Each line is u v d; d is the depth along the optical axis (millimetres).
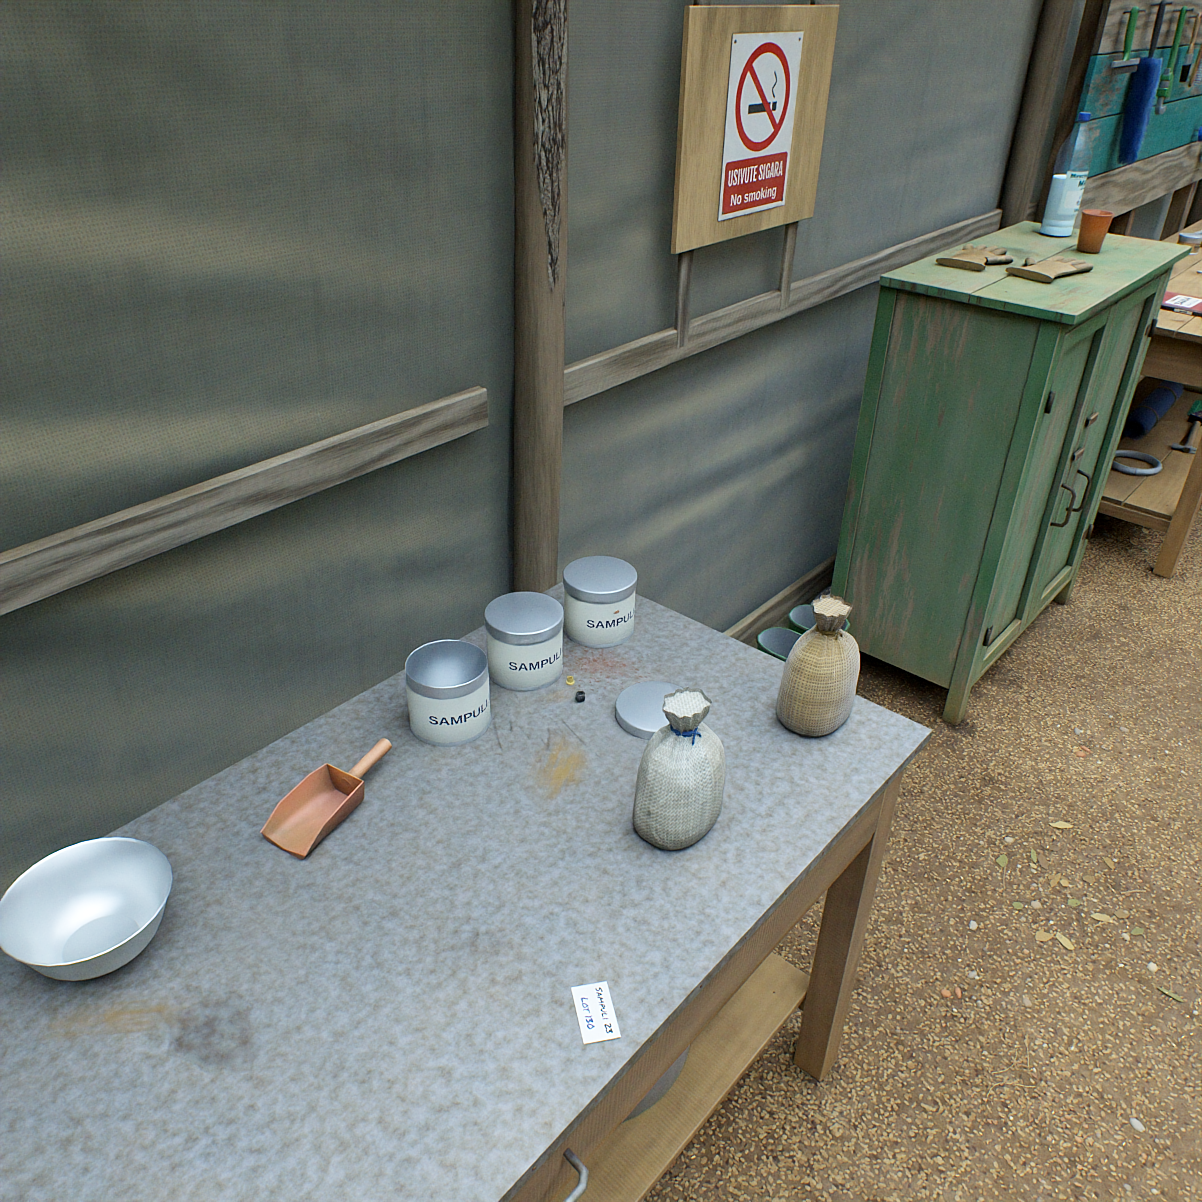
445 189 1548
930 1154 1765
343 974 1121
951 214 2983
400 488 1698
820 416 2815
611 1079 1023
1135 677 3003
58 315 1184
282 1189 922
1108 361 2633
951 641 2700
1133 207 3954
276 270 1375
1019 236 2827
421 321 1602
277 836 1294
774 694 1578
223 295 1330
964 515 2533
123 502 1331
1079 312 2177
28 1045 1040
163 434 1344
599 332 1937
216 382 1375
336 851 1277
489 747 1456
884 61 2403
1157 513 3472
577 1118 991
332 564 1636
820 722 1463
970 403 2411
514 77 1563
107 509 1318
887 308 2452
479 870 1255
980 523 2513
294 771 1403
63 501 1266
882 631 2836
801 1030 1854
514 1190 937
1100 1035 1973
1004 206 3183
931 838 2419
